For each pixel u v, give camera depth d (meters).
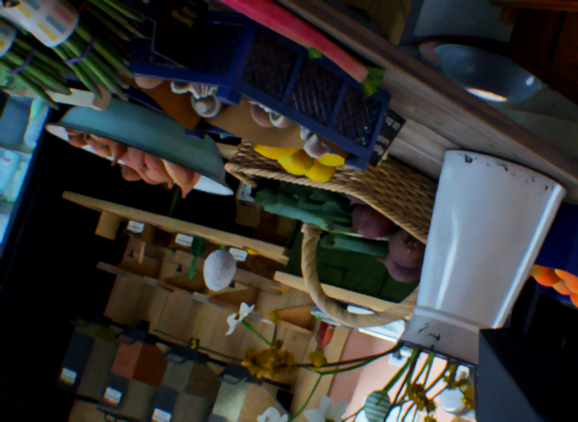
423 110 2.040
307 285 2.853
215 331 6.145
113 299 6.743
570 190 2.273
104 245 6.690
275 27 1.769
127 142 2.307
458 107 1.944
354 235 2.929
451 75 2.779
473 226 2.190
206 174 2.372
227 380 5.480
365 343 5.566
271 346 2.057
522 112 3.127
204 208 5.994
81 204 6.456
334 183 2.487
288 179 2.568
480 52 2.710
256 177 2.774
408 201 2.563
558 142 3.056
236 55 1.789
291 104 1.863
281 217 5.677
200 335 6.203
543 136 3.073
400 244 2.650
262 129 2.135
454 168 2.234
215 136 5.978
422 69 1.875
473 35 2.736
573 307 4.850
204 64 1.828
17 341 6.402
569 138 3.053
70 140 2.504
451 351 2.167
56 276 6.512
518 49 2.447
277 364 2.057
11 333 6.372
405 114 2.123
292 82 1.857
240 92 1.792
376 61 1.831
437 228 2.236
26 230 6.351
